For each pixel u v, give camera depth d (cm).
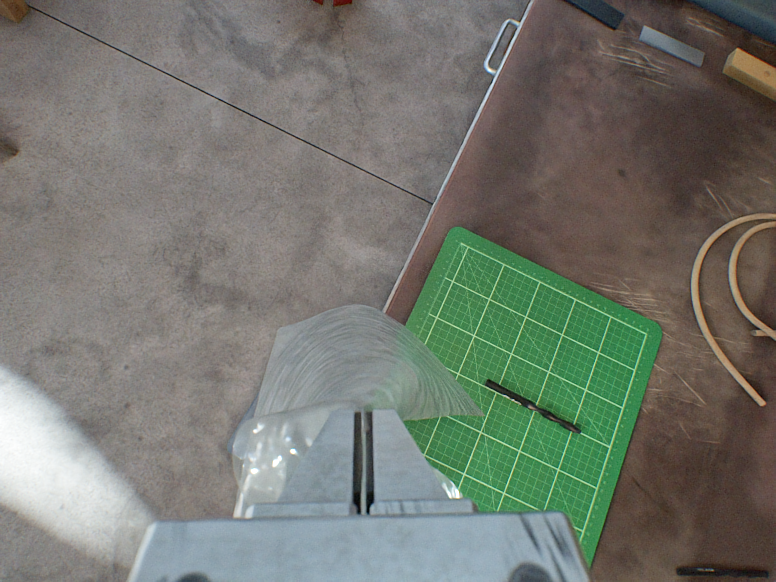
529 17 73.7
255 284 153.1
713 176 71.5
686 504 60.3
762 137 74.2
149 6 169.5
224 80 167.0
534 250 65.3
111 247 149.9
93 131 157.2
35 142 154.1
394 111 172.7
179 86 164.4
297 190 161.6
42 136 154.8
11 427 135.8
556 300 63.7
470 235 64.1
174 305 148.5
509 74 71.0
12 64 158.7
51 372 140.1
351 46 176.3
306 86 170.5
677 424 62.5
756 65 74.9
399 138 170.6
